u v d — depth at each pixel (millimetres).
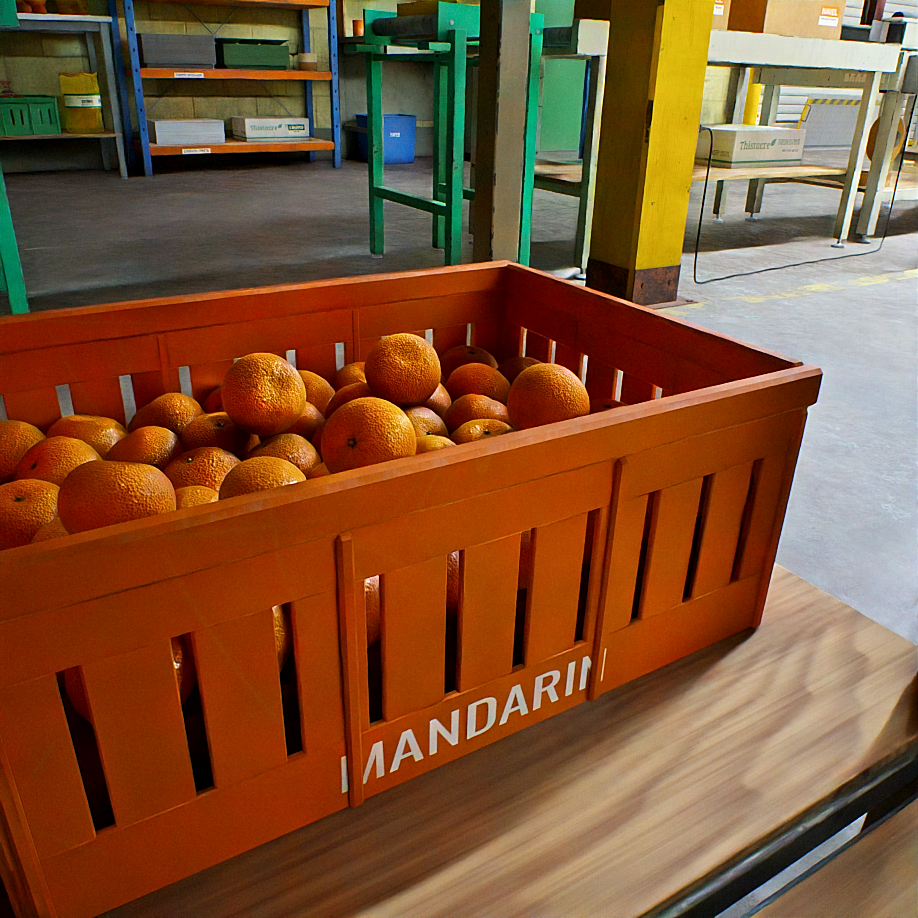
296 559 363
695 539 550
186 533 325
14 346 578
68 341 596
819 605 626
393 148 5401
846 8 7531
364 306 716
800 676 551
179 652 379
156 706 354
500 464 400
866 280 2625
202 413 630
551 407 543
